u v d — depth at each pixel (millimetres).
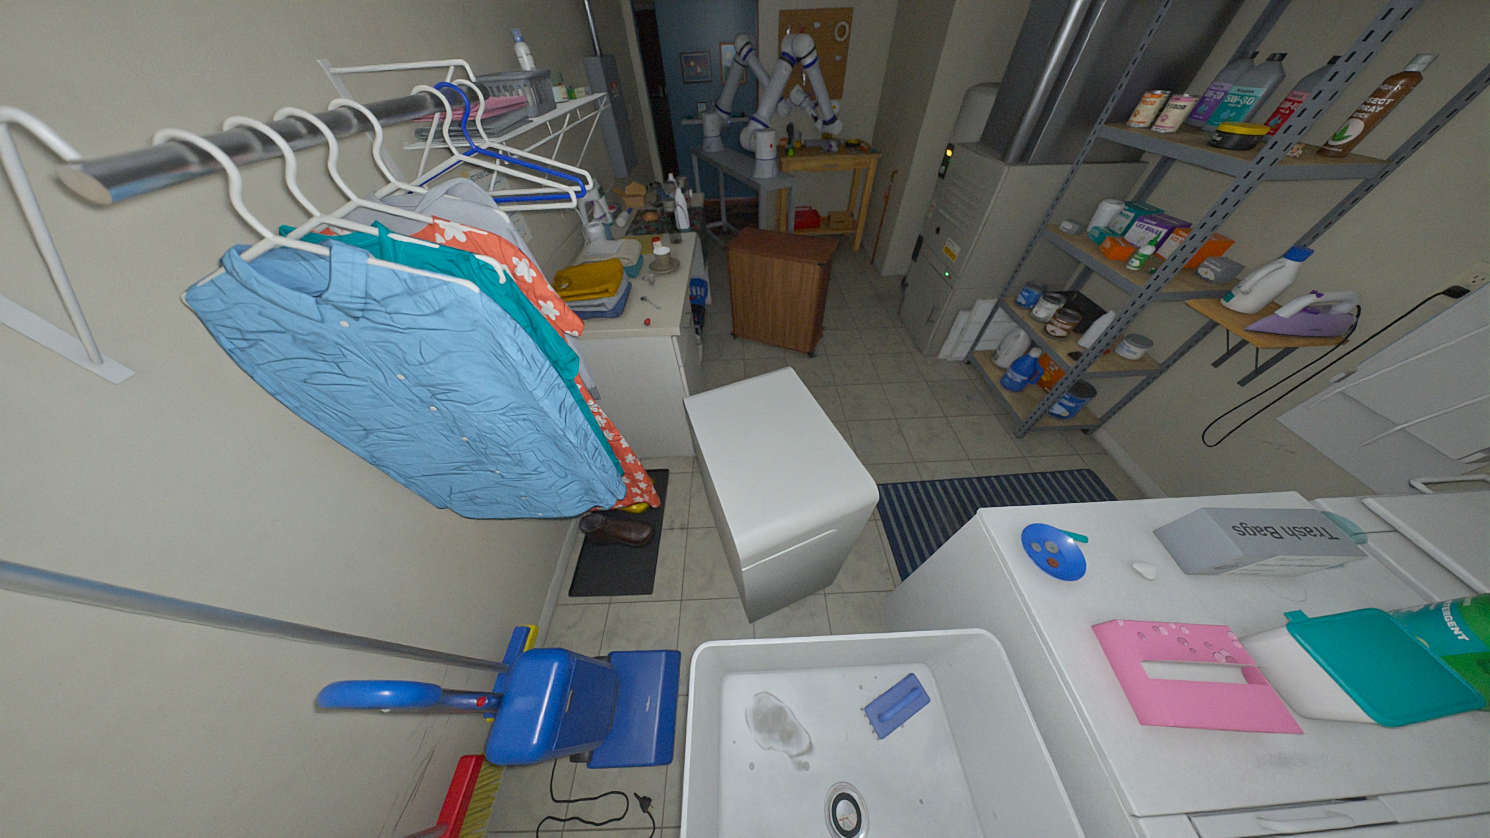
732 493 834
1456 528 665
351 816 682
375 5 802
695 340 1829
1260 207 1264
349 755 687
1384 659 472
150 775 451
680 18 3491
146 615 458
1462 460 870
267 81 607
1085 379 1984
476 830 974
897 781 715
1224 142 1091
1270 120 1151
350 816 680
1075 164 1532
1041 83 1433
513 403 626
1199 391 1473
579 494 888
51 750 383
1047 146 1566
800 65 2924
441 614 917
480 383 576
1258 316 1182
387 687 443
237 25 568
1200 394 1470
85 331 393
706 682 696
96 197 285
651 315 1344
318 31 687
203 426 521
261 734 563
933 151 2553
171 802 466
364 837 702
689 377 1587
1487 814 431
